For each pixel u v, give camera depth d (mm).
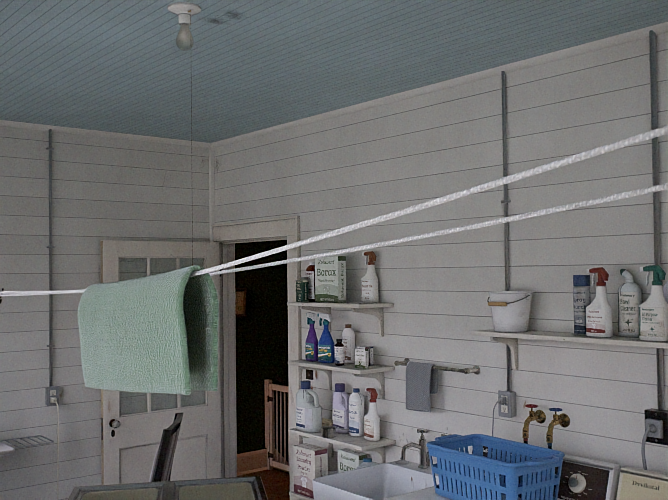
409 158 3997
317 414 4276
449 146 3787
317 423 4274
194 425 5249
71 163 4868
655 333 2783
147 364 933
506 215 3498
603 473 2923
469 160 3689
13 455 4599
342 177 4408
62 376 4795
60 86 3791
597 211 3166
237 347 7155
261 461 7263
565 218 3282
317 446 4337
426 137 3906
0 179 4595
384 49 3231
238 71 3552
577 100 3241
